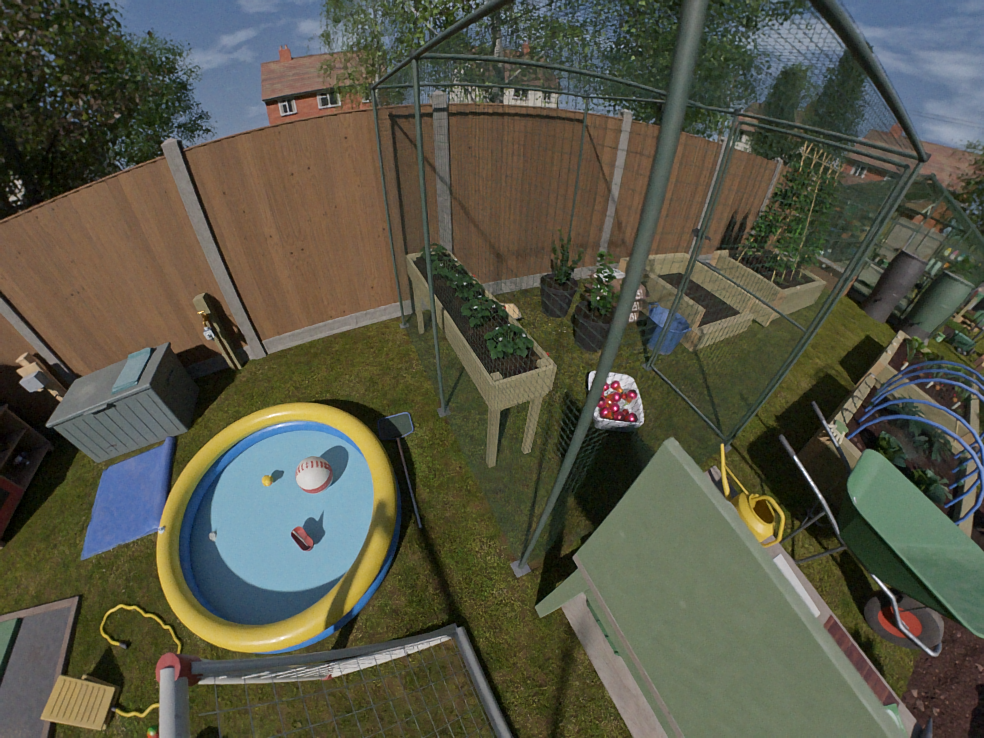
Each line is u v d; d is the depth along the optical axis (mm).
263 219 1940
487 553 1553
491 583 1438
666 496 415
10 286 1193
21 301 1284
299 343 2758
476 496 1781
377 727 974
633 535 511
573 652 1204
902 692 752
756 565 281
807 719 207
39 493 1505
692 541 378
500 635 1274
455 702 1066
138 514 1533
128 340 1932
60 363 1666
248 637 1010
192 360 2343
